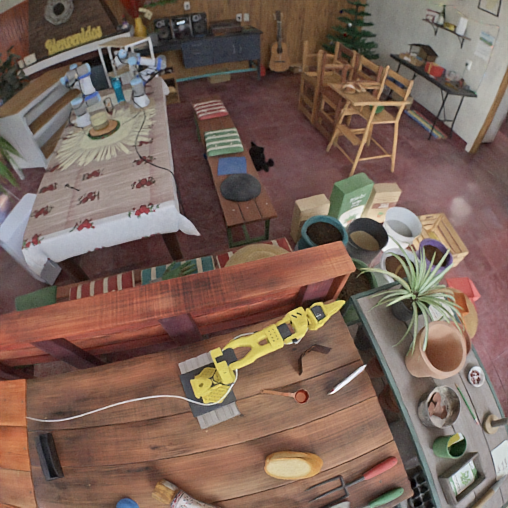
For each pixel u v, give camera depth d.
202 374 0.785
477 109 2.500
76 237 1.198
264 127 3.038
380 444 0.680
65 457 0.648
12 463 0.594
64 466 0.631
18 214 1.531
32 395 0.759
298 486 0.628
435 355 0.765
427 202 2.310
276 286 0.842
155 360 0.860
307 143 2.833
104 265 1.982
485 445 0.586
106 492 0.599
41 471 0.604
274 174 2.528
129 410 0.760
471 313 1.203
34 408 0.732
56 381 0.798
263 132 2.972
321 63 2.443
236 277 0.864
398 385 0.753
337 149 2.772
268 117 3.182
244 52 3.508
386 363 0.799
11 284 1.883
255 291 0.834
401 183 2.460
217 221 2.204
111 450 0.681
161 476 0.646
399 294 0.811
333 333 0.902
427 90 3.183
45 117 2.453
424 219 1.972
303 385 0.806
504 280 1.790
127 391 0.796
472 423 0.642
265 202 1.682
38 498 0.541
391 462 0.622
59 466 0.614
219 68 4.108
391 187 1.911
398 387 0.750
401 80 1.937
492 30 1.765
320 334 0.902
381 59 3.832
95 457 0.662
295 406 0.769
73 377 0.812
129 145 1.582
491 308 1.660
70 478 0.609
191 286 0.848
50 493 0.563
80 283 1.386
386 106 3.472
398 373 0.776
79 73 1.506
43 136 2.662
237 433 0.727
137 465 0.661
